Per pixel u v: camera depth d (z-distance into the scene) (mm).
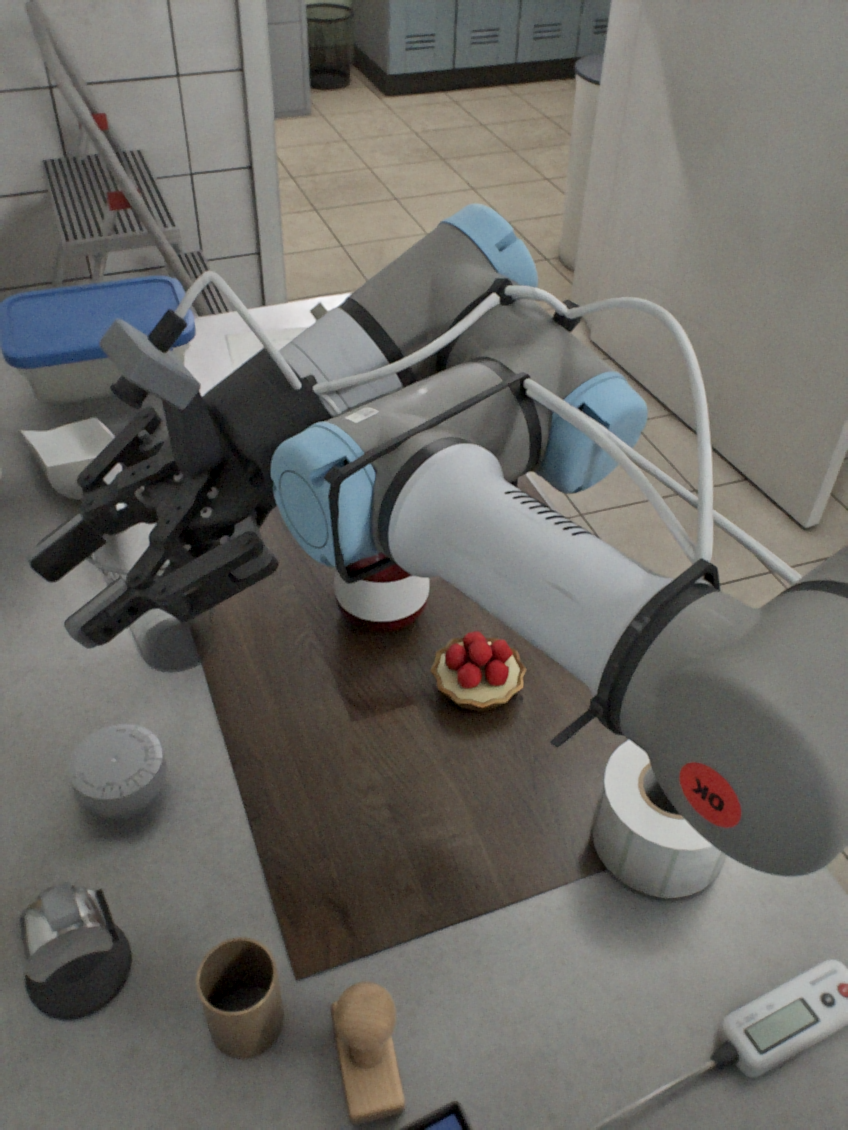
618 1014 571
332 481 404
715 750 305
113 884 622
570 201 3063
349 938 599
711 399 2431
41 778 679
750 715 296
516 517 390
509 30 4322
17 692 733
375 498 420
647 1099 528
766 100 2014
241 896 619
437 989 579
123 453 547
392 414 439
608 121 2588
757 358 2244
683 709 315
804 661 306
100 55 1947
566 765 696
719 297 2304
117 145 2002
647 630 335
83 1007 561
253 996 573
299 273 3120
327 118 4143
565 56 4490
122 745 659
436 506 407
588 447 473
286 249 3241
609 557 369
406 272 516
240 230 2278
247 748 699
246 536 482
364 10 4358
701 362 2428
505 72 4488
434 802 671
